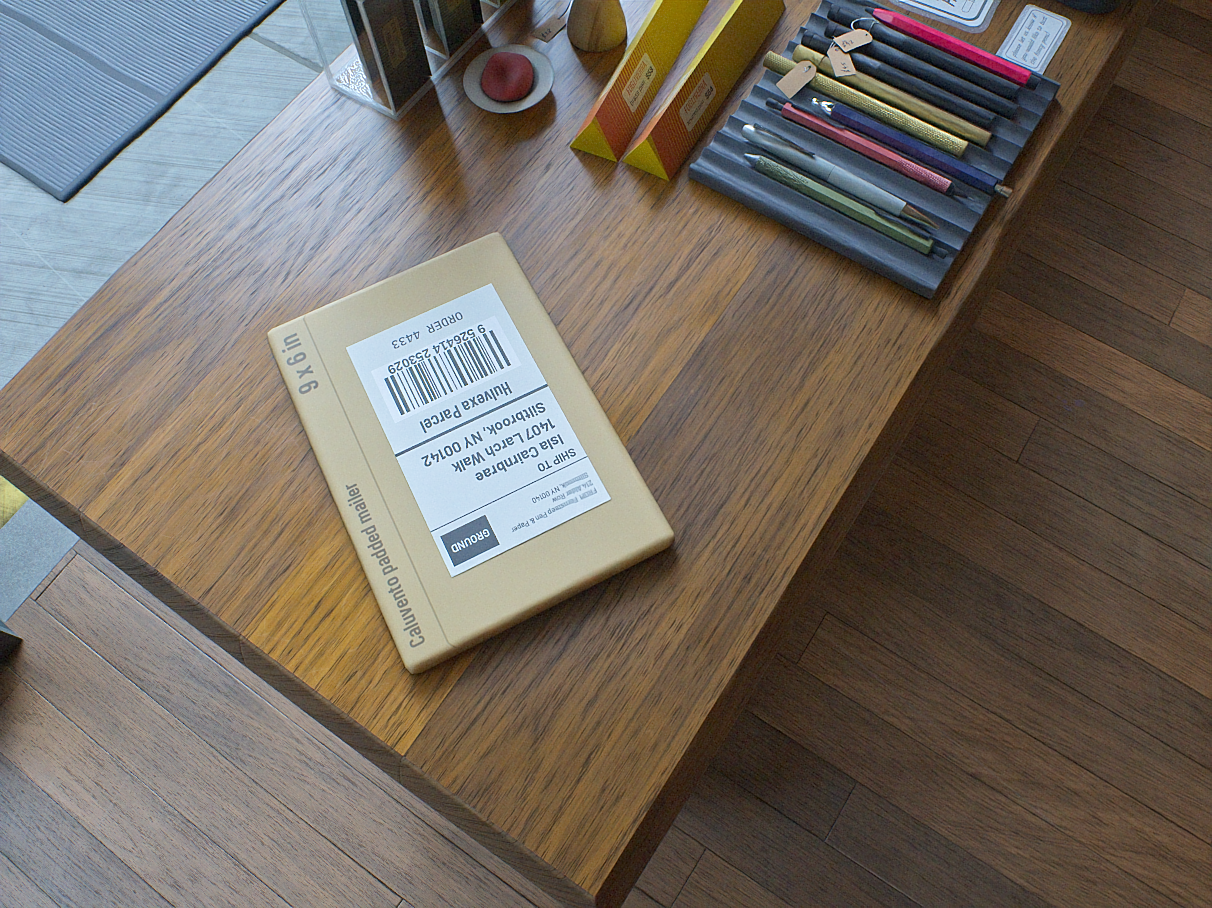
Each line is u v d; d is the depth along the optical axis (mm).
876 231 557
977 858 1119
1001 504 1298
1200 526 1277
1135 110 1574
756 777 1162
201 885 1126
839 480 503
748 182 575
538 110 611
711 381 529
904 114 583
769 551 488
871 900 1102
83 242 1516
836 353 534
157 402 532
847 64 599
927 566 1265
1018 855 1117
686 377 530
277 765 1181
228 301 558
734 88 615
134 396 534
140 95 1632
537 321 533
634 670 466
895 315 543
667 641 471
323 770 1177
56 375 541
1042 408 1354
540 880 445
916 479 1315
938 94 589
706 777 1164
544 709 459
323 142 605
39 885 1128
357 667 469
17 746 1196
